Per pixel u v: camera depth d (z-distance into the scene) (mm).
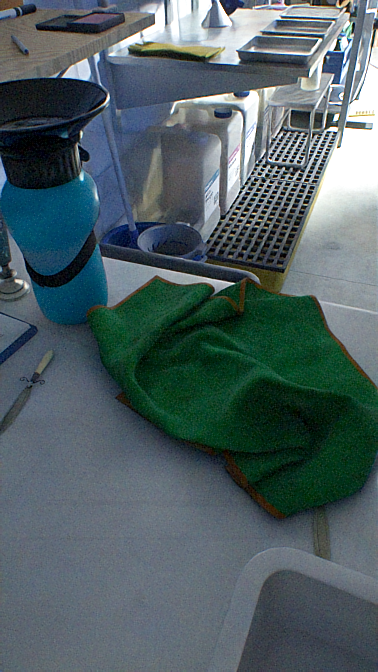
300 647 276
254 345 461
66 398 423
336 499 336
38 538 332
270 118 2338
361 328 480
